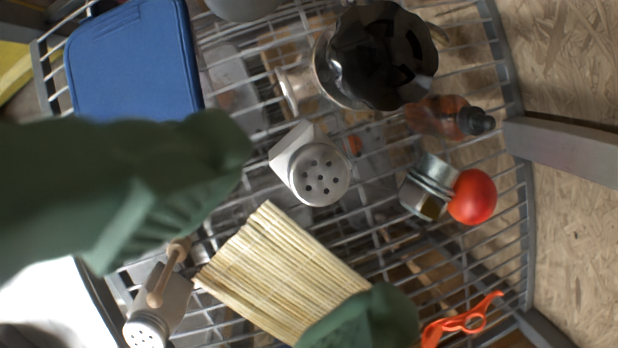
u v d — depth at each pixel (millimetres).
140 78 253
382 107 163
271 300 329
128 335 225
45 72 250
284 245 315
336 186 216
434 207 283
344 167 214
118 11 232
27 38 219
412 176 291
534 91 302
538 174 345
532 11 245
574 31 201
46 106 256
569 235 305
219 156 66
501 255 497
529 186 353
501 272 509
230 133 69
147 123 59
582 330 287
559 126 242
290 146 237
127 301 320
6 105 932
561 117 271
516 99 322
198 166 62
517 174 363
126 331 224
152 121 62
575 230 292
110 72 247
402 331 71
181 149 60
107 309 346
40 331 315
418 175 285
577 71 221
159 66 254
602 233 242
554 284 352
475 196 287
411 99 163
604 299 242
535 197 364
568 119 261
